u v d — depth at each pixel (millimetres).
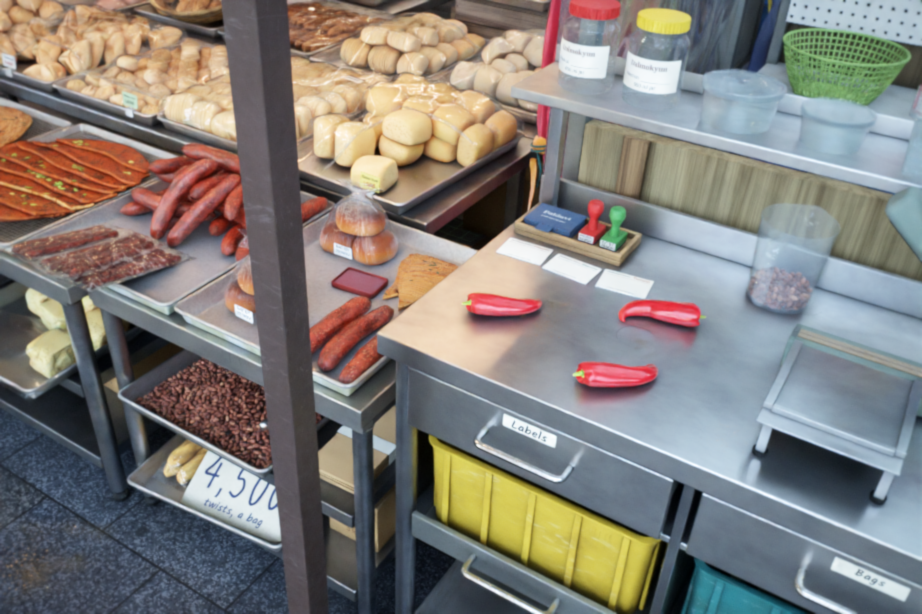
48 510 2067
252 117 940
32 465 2189
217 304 1679
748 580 1124
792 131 1283
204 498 1917
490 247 1516
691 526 1209
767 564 1094
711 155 1522
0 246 1797
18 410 2169
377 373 1524
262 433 1792
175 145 2236
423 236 1881
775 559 1083
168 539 2008
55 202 1919
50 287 1743
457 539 1451
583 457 1182
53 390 2239
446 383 1263
